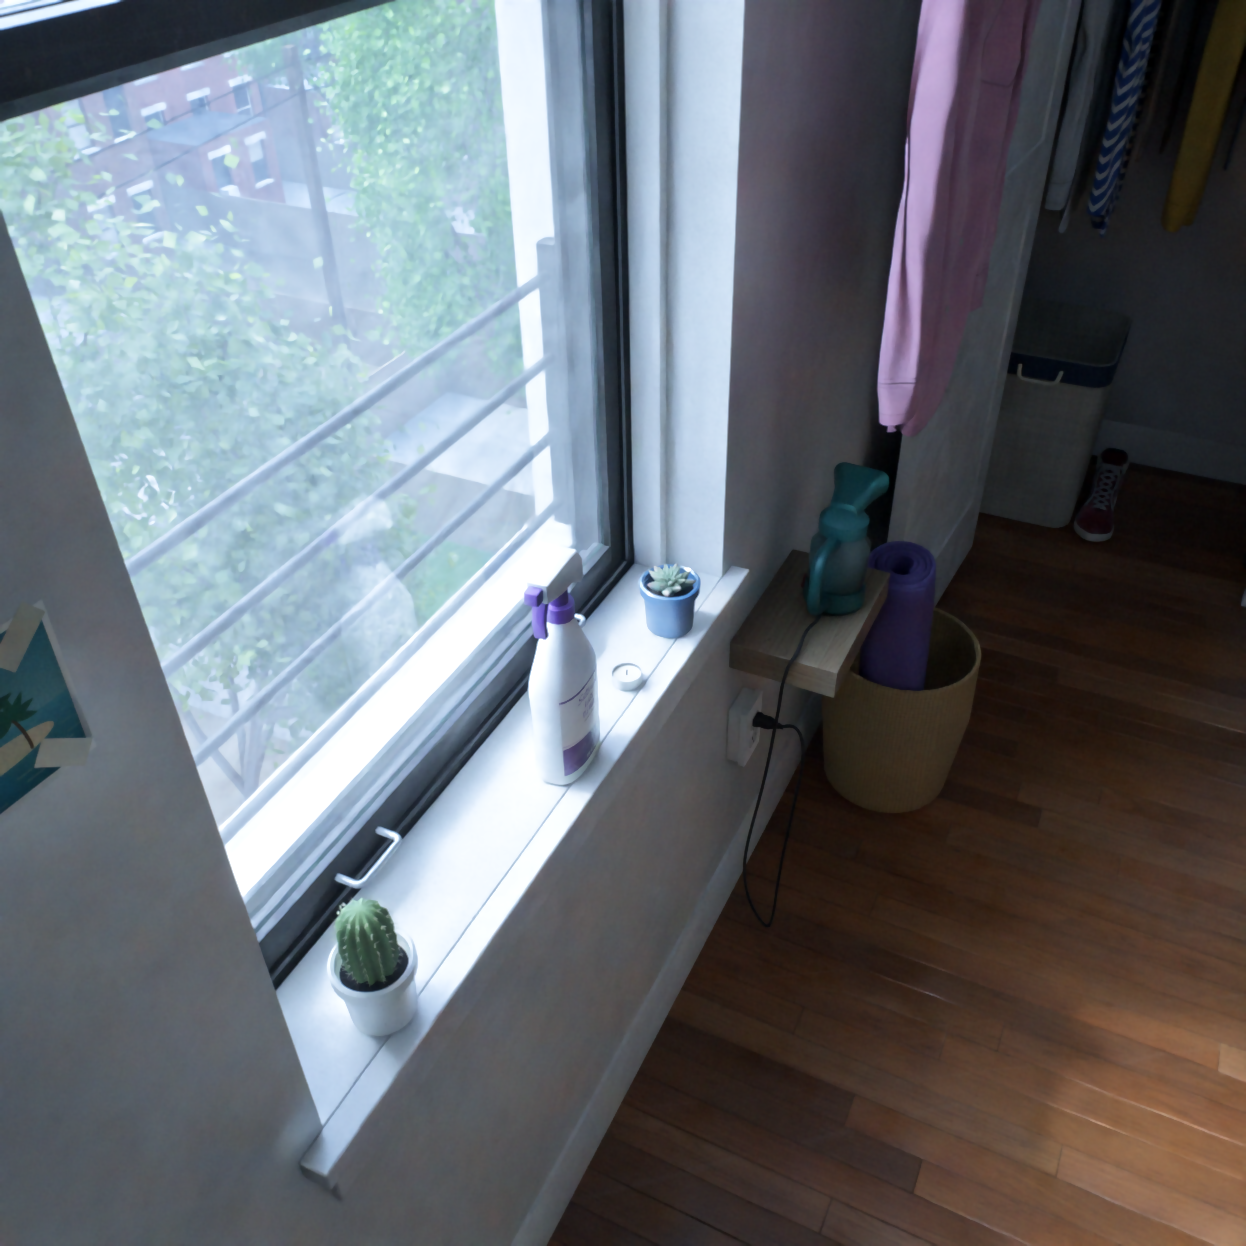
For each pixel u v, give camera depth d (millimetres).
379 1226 1156
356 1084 1027
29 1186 689
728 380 1440
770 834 2263
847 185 1682
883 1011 1948
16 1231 689
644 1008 1836
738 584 1611
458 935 1152
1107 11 2318
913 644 1993
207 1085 827
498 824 1267
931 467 2336
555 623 1204
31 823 618
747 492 1632
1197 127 2358
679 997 1977
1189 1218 1670
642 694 1432
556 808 1284
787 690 2198
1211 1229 1657
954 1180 1720
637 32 1223
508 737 1376
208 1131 843
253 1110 890
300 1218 1004
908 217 1360
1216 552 2987
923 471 2257
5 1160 666
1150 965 2008
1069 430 2906
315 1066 1042
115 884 688
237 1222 912
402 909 1178
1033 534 3071
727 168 1286
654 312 1407
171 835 722
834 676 1696
